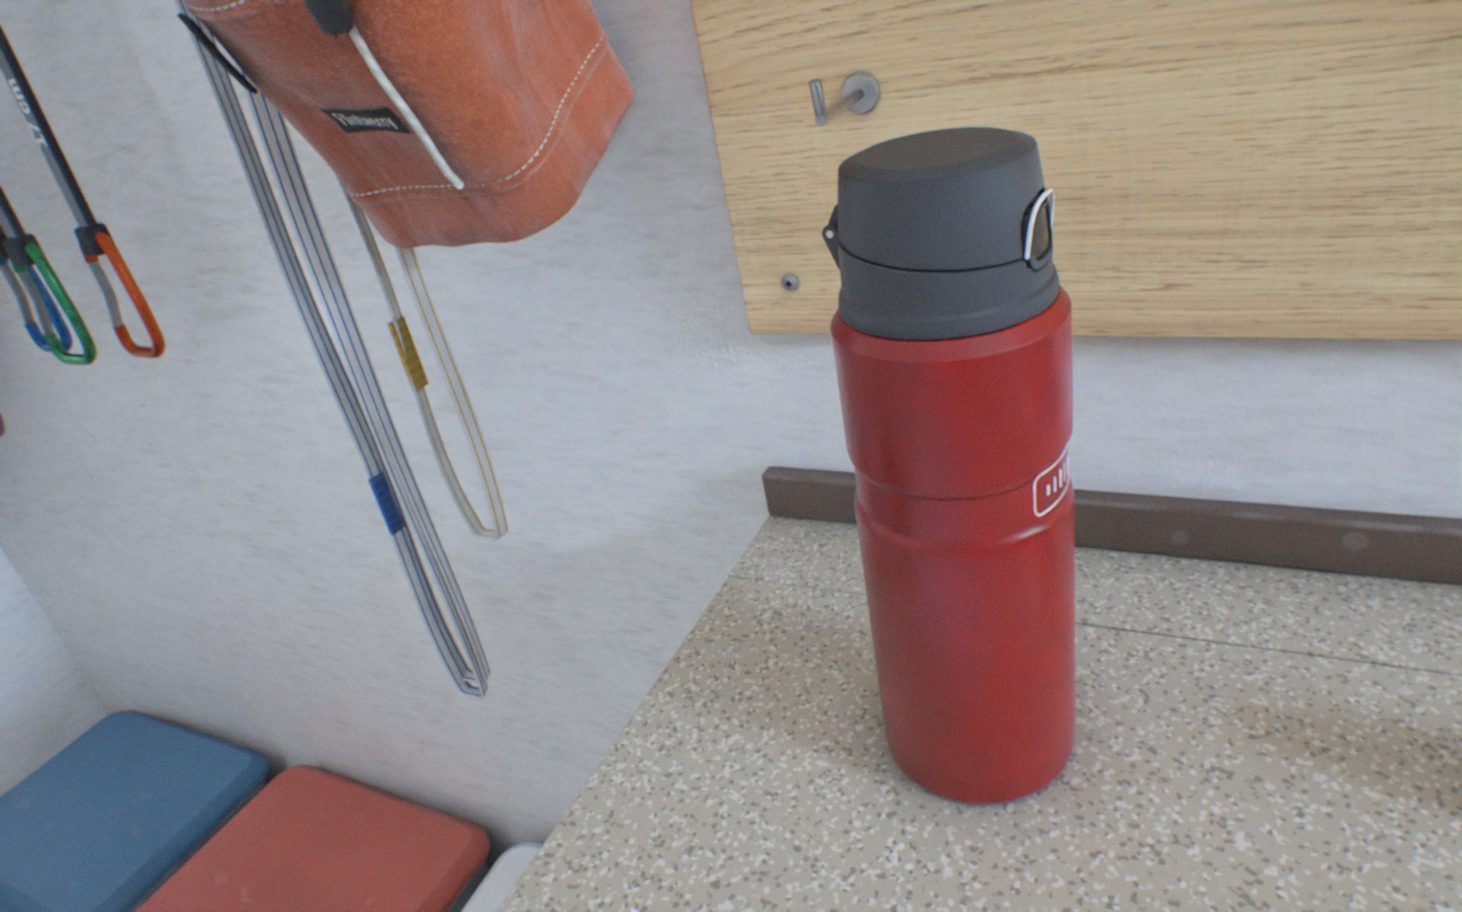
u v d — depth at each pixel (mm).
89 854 991
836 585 510
